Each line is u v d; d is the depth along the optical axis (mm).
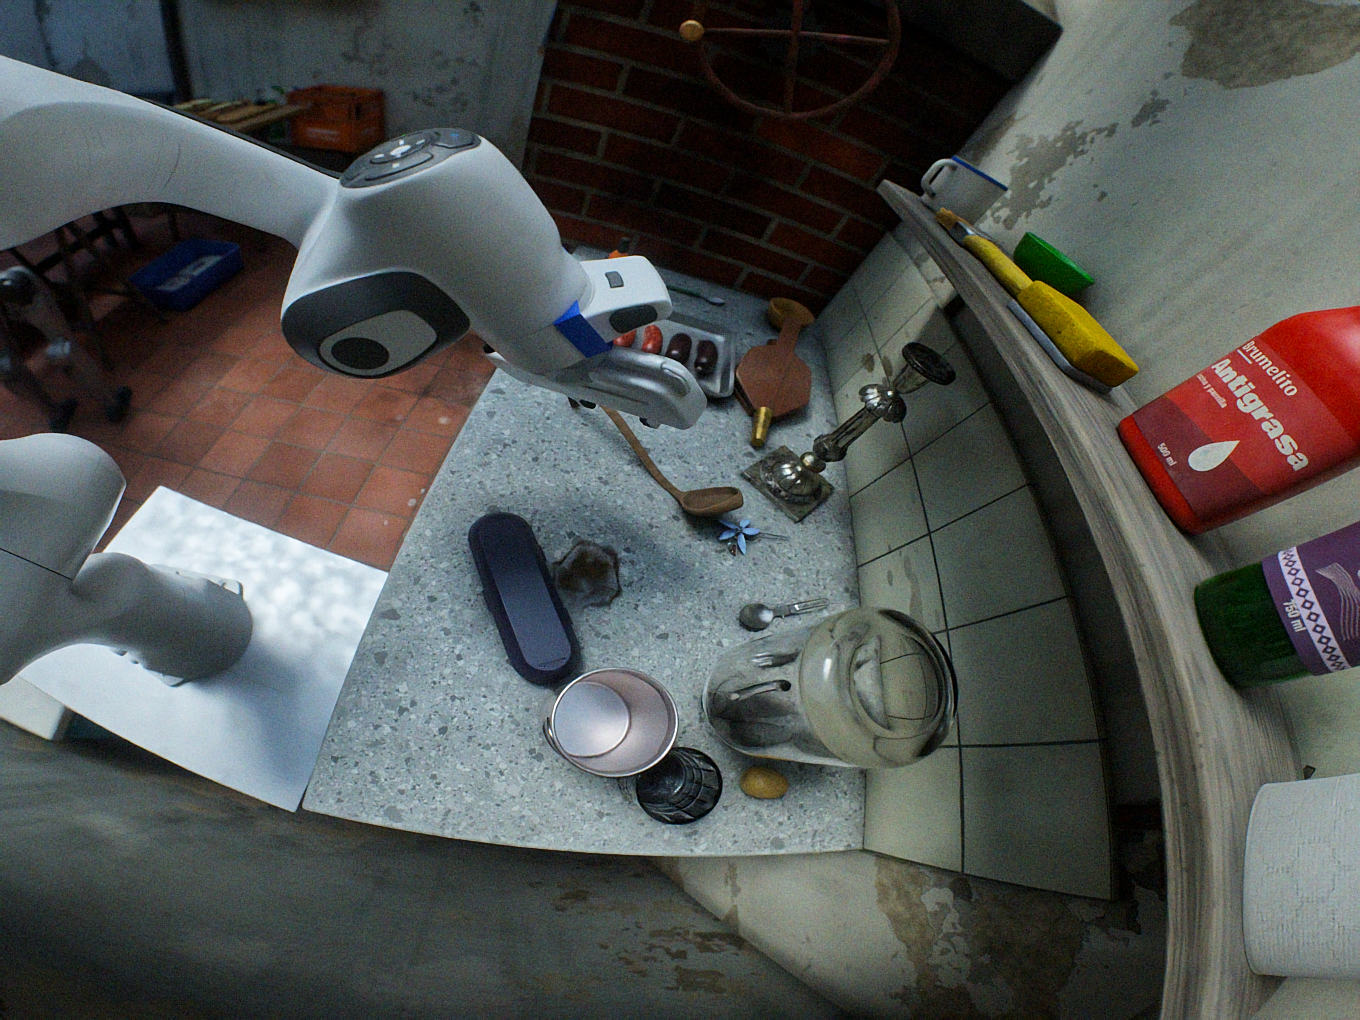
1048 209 460
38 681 370
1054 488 413
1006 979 234
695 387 351
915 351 491
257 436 1376
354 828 838
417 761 388
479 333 280
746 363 803
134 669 435
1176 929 88
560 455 633
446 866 741
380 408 1588
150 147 137
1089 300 400
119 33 1042
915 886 374
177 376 1378
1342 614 103
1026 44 434
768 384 799
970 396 546
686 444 714
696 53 513
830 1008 348
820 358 984
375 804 354
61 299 1107
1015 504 443
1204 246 271
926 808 404
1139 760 251
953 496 536
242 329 1579
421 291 214
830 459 628
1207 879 91
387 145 174
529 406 664
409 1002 291
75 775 529
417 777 380
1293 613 123
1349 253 151
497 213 194
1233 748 128
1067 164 426
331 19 1320
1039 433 446
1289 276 201
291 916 397
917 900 362
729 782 462
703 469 696
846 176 752
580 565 555
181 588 404
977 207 456
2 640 184
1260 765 129
